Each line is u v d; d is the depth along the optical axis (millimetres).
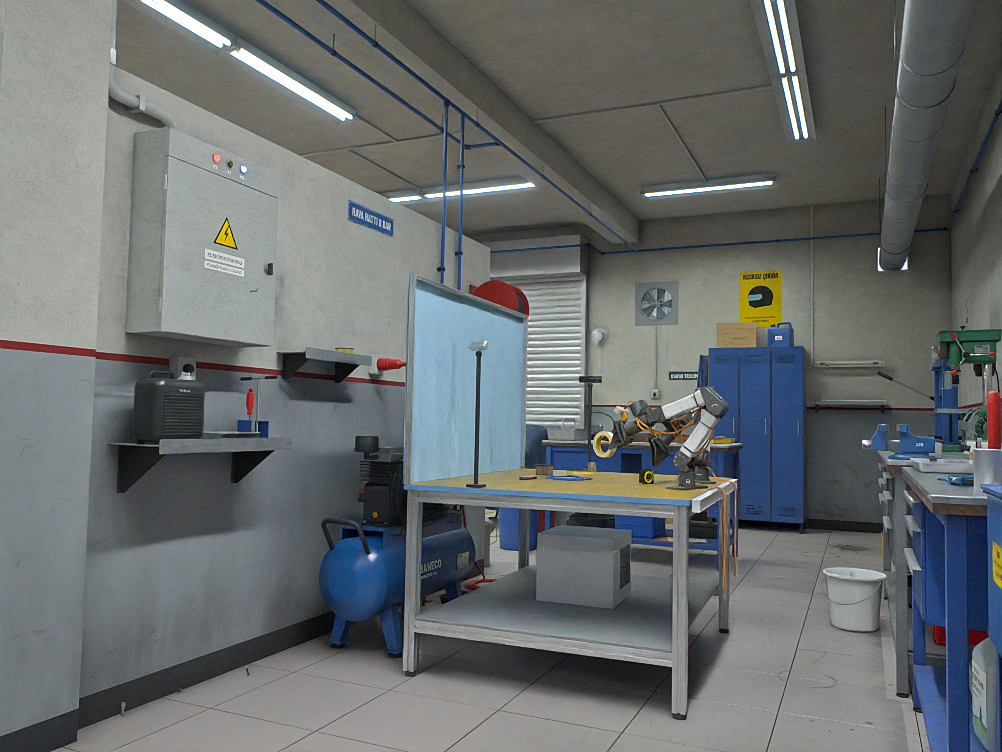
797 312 8204
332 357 3553
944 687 2640
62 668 2440
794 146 6489
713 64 5042
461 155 4995
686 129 6163
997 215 5054
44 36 2395
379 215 4191
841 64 5007
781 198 7978
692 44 4783
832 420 8008
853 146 6462
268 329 3155
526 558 4344
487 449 4007
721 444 5894
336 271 3850
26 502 2337
